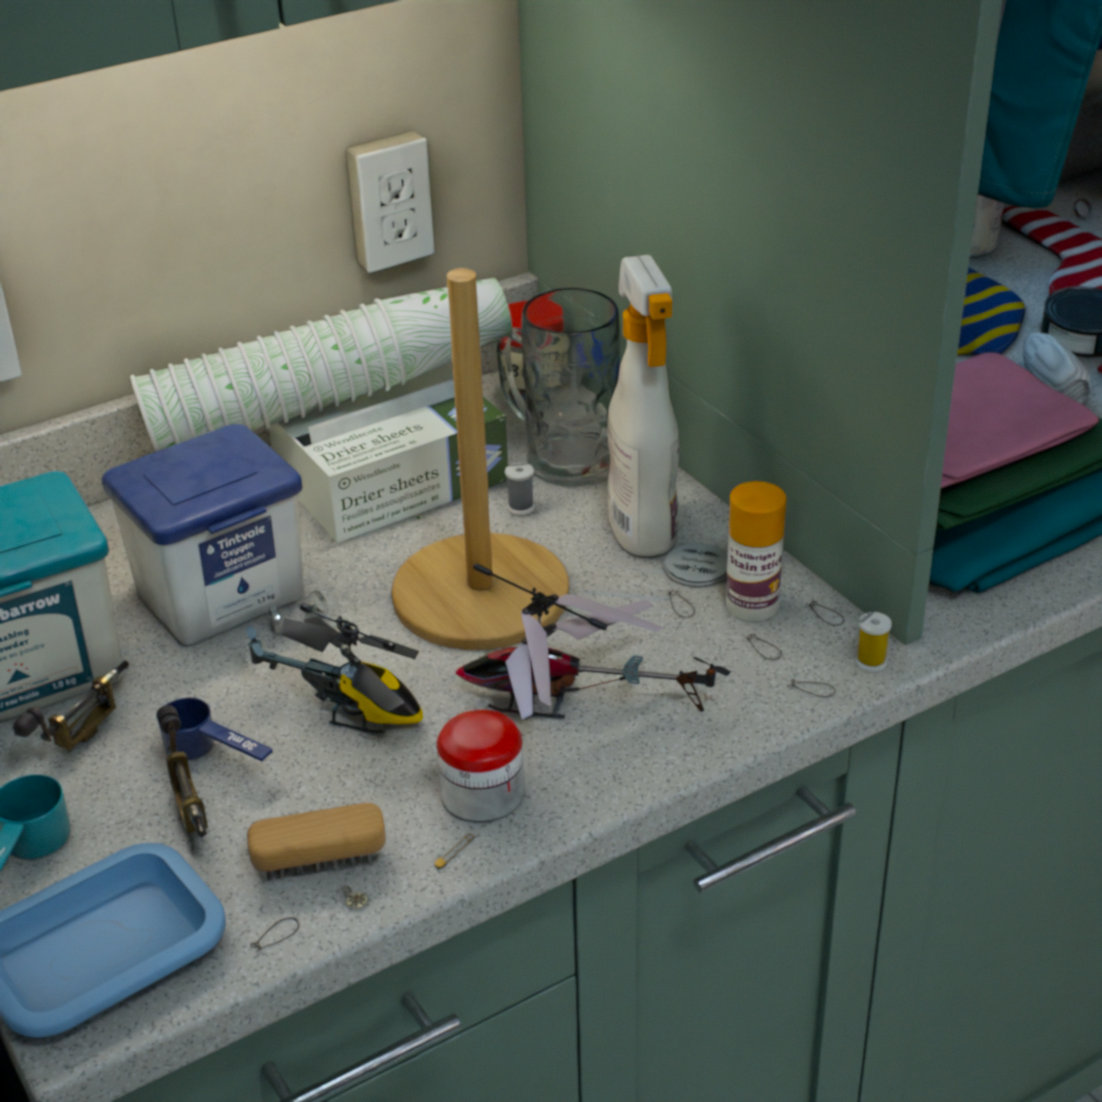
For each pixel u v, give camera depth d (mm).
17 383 1551
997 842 1665
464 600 1483
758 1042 1612
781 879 1499
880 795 1501
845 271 1343
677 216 1517
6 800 1287
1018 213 2033
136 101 1482
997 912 1733
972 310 1865
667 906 1429
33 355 1546
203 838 1285
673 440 1483
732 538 1434
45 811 1308
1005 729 1572
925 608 1477
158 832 1291
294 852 1229
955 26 1158
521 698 1301
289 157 1583
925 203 1240
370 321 1567
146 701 1408
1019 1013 1870
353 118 1598
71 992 1169
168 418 1531
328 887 1243
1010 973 1813
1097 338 1782
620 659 1435
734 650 1440
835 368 1395
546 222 1720
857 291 1338
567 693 1403
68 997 1166
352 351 1562
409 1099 1359
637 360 1460
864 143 1275
